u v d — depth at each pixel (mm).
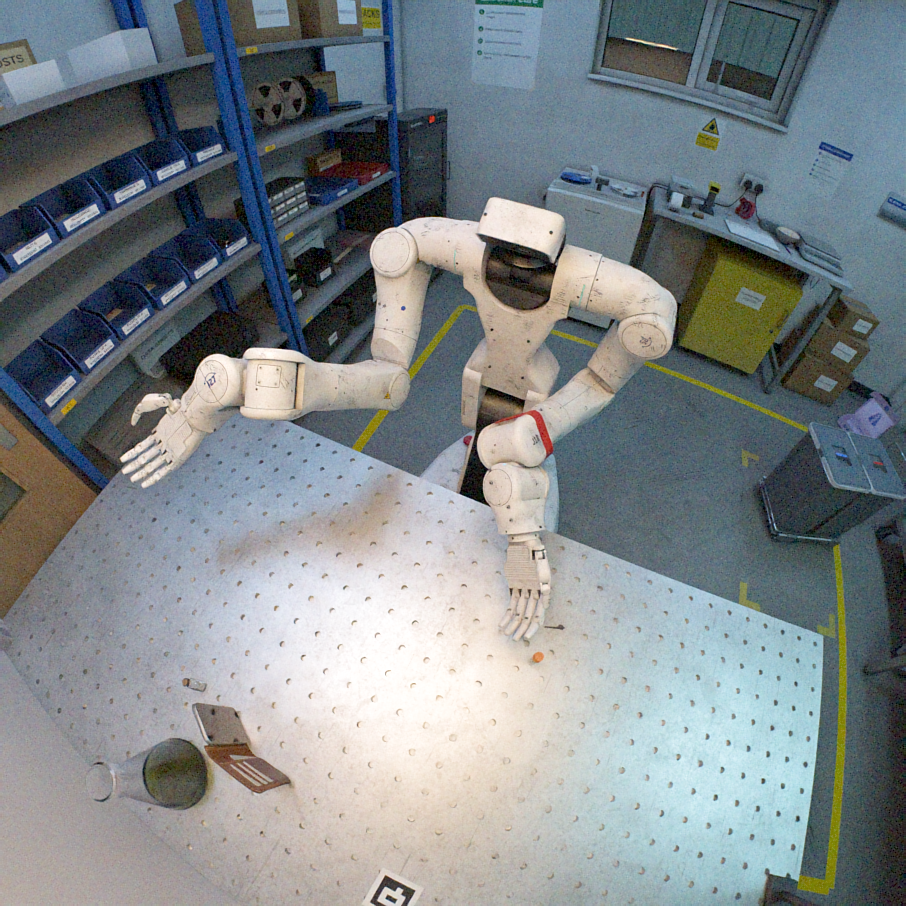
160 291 1139
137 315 1002
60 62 668
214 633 693
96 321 936
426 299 2689
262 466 929
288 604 739
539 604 619
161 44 888
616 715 615
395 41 1896
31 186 777
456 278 2862
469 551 813
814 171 1540
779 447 1973
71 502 1042
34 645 624
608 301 594
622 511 1745
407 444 1957
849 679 1197
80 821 367
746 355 2178
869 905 680
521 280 673
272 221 1313
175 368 1416
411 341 788
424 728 620
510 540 654
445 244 653
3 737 395
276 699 630
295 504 879
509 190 2560
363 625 721
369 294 2302
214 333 1516
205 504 870
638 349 636
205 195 1398
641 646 689
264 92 1168
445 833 505
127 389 1334
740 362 2234
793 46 1227
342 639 704
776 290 1796
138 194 831
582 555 811
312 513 864
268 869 450
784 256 1583
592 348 2410
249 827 489
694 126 1718
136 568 760
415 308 758
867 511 1333
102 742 536
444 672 672
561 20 1562
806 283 2019
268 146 1126
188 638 682
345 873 458
